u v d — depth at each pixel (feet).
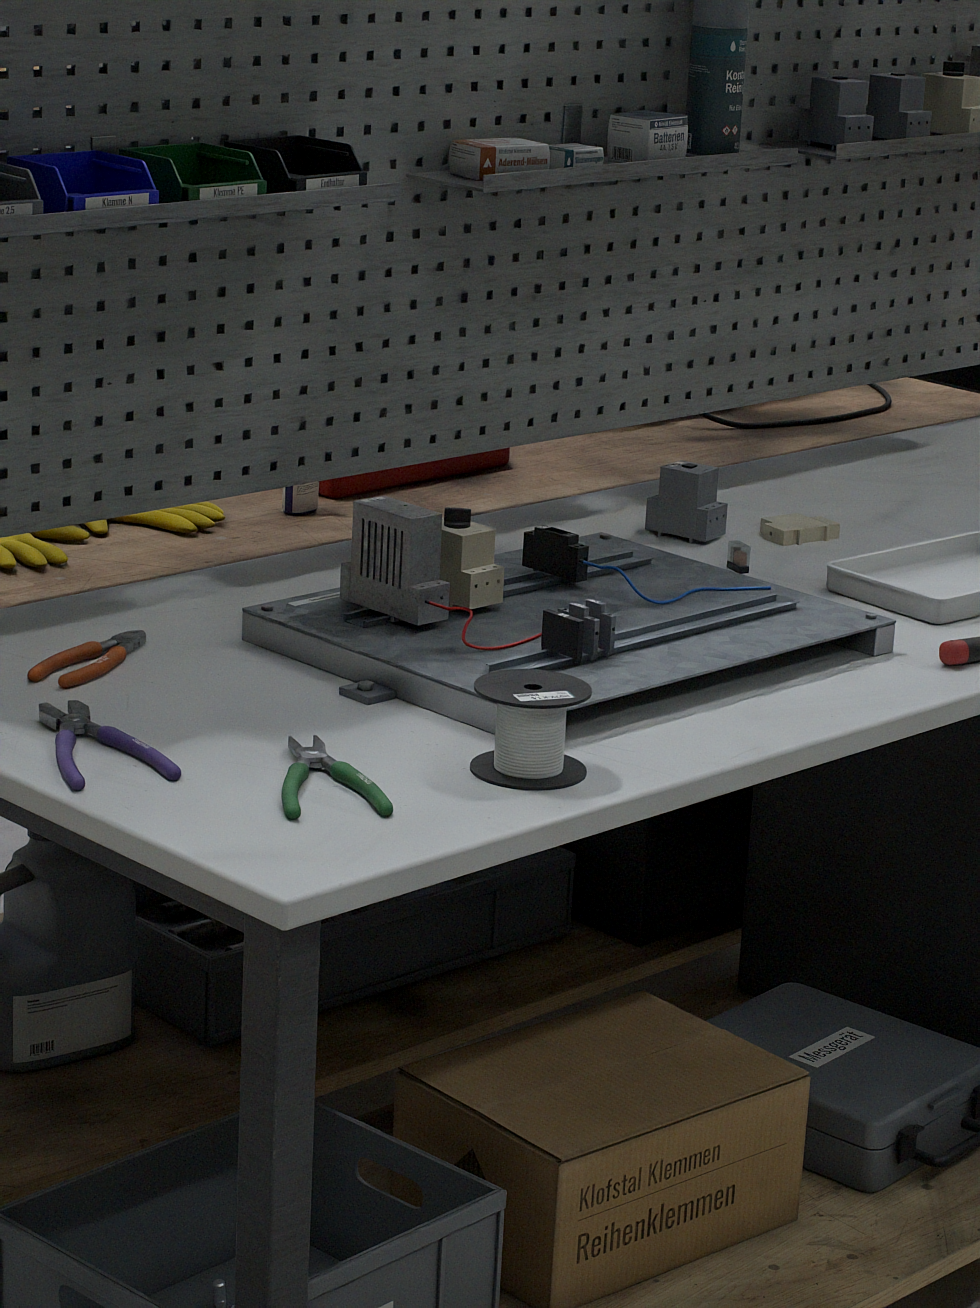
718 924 13.064
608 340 11.123
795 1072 10.264
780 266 11.728
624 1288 9.923
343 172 9.519
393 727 8.566
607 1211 9.760
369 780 7.986
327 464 10.262
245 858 7.515
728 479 11.694
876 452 12.281
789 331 11.868
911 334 12.445
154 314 9.560
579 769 8.263
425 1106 10.051
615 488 11.460
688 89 10.907
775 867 12.101
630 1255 9.896
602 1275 9.828
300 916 7.298
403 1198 10.233
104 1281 8.710
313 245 9.968
